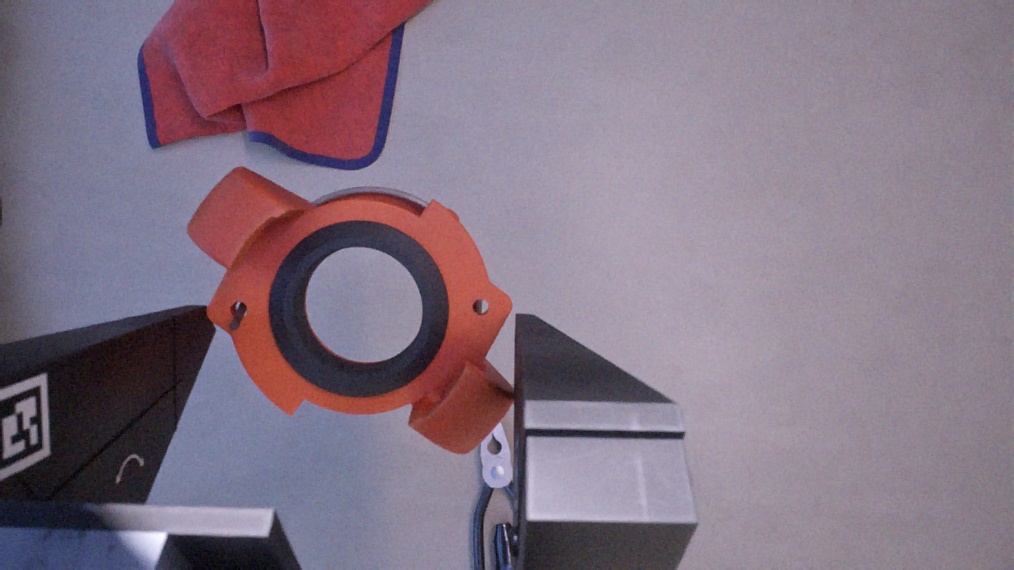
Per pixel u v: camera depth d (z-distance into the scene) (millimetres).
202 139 431
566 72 438
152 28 443
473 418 186
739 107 434
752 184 426
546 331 174
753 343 411
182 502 397
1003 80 437
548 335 169
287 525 395
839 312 414
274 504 397
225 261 178
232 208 177
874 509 396
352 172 428
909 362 409
